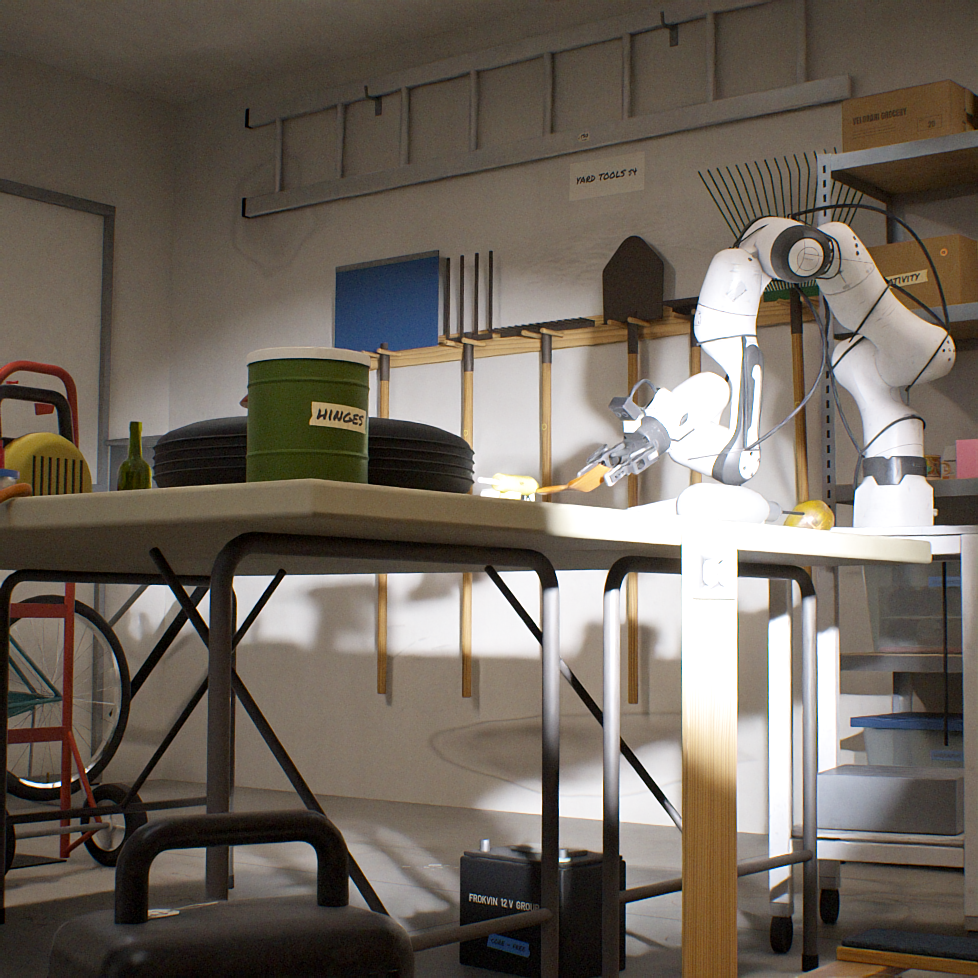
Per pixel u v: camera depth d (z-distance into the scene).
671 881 2.551
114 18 5.639
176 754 6.341
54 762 5.959
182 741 6.326
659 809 5.036
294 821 1.334
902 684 4.584
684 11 5.118
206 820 1.298
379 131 5.921
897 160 4.346
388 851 4.415
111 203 6.318
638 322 5.094
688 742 2.209
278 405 1.751
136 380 6.376
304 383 1.747
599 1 5.374
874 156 4.257
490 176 5.600
